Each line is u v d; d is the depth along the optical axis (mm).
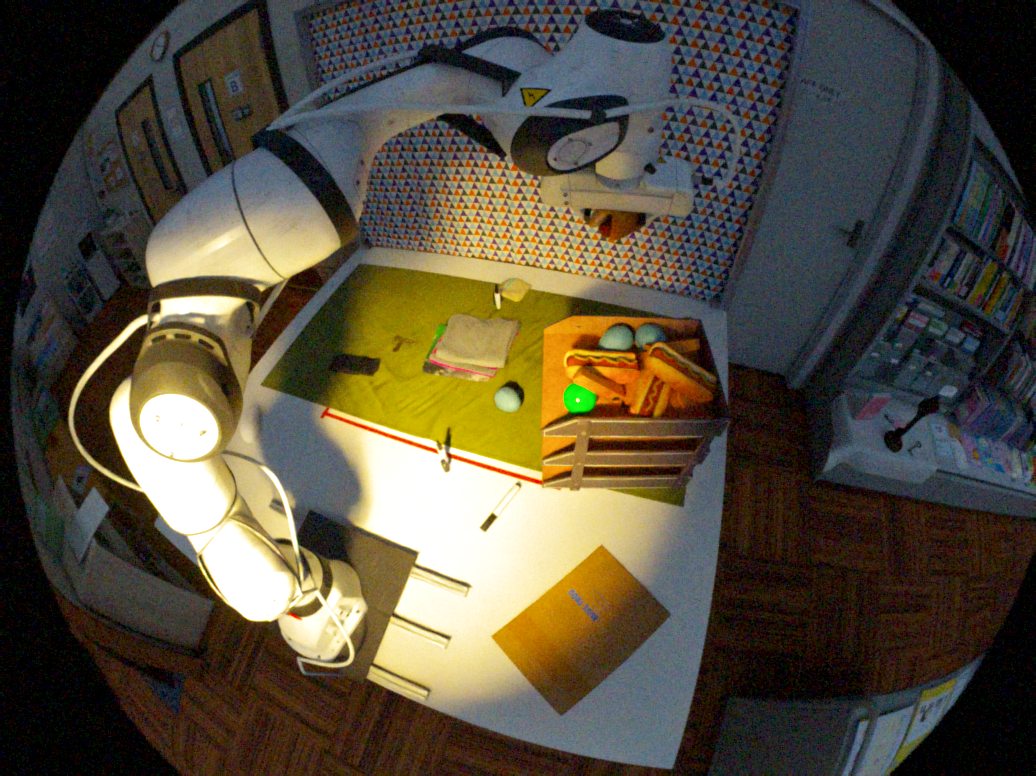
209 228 214
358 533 809
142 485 292
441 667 666
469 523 854
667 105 286
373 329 1229
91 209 2526
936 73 559
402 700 1245
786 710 770
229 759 903
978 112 427
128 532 1364
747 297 1863
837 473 1644
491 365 1089
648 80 274
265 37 1217
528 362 1128
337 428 1007
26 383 1833
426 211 1334
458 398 1056
